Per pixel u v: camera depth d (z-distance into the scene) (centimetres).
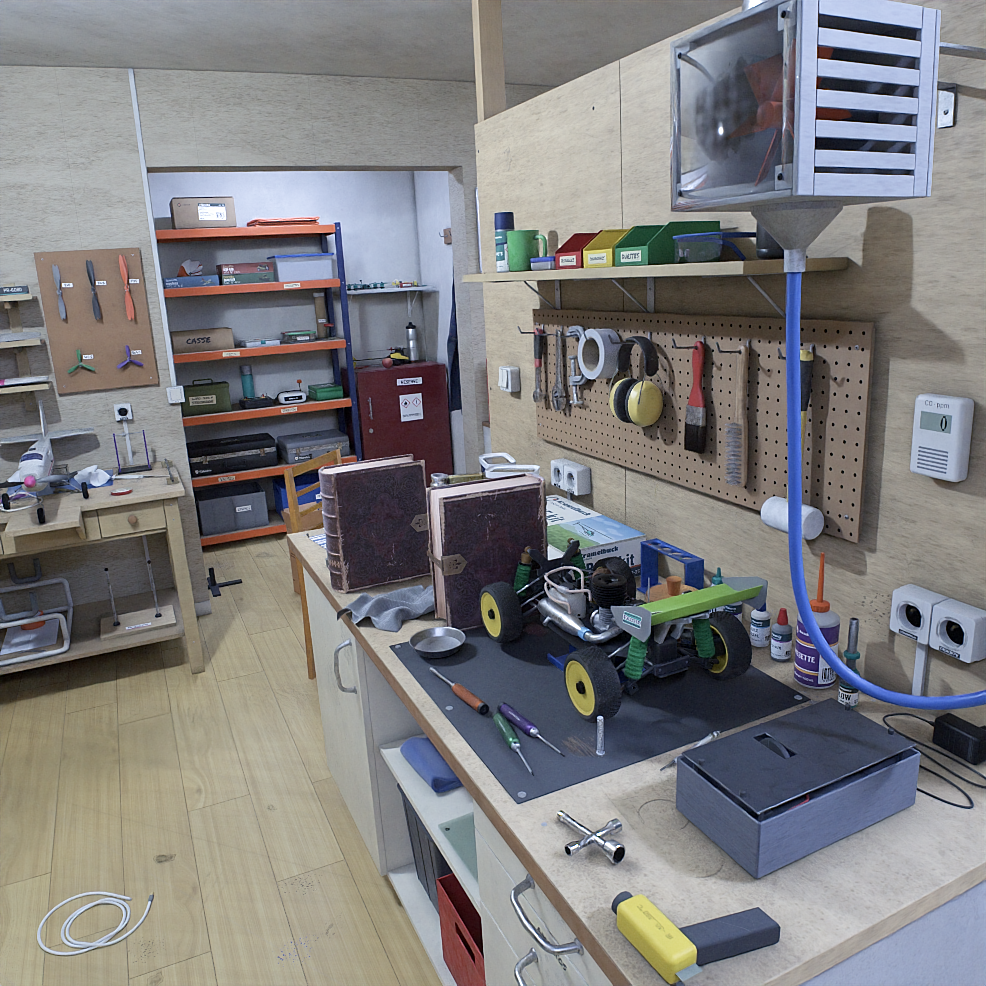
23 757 278.7
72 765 272.9
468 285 420.4
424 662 150.3
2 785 262.6
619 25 313.9
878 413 126.4
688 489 174.0
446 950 171.2
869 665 135.8
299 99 364.8
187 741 285.2
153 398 365.7
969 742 110.5
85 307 343.0
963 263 109.5
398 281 533.0
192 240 482.7
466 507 156.0
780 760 99.3
